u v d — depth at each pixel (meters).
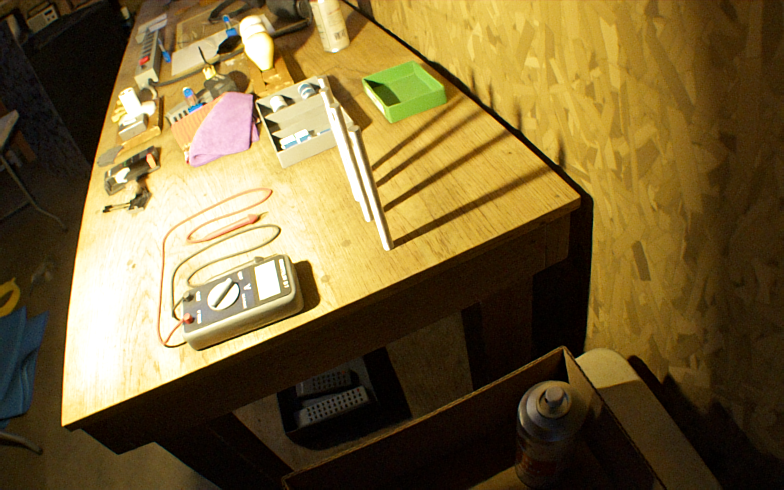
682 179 0.421
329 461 0.469
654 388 0.613
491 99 0.760
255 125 0.873
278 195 0.710
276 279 0.552
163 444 0.648
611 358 0.603
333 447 1.113
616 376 0.584
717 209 0.387
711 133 0.359
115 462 1.441
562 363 0.517
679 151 0.409
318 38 1.109
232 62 1.132
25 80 2.280
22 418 1.632
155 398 0.537
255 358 0.557
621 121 0.477
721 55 0.310
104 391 0.527
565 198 0.590
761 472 0.417
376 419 1.143
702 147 0.377
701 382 0.498
